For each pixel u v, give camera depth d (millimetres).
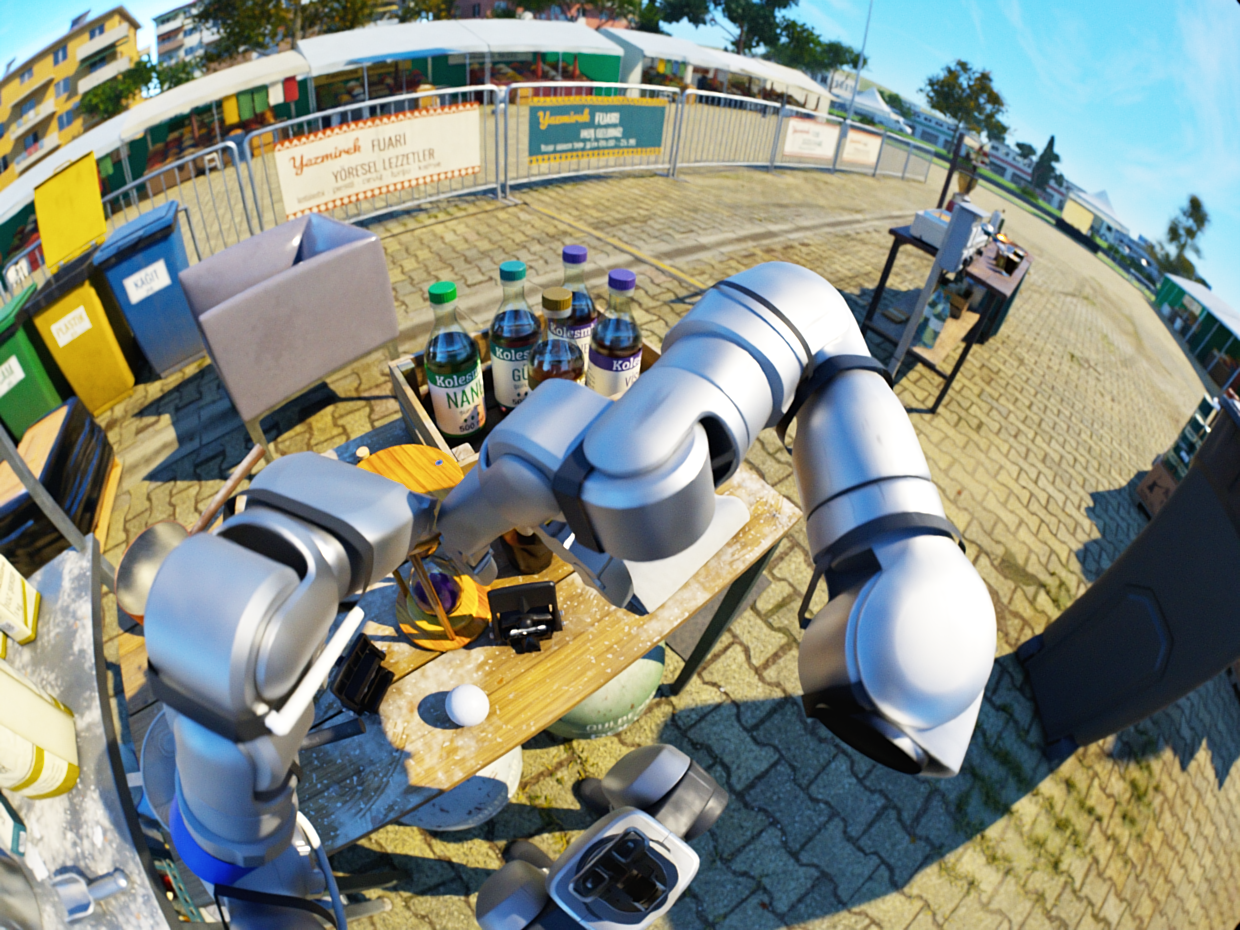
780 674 1243
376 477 230
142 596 428
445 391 594
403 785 370
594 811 966
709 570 573
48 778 176
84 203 1307
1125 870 493
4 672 174
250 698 111
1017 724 1064
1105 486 1936
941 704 132
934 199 8097
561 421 198
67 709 268
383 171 3089
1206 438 545
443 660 469
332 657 156
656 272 2951
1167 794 623
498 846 882
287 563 163
